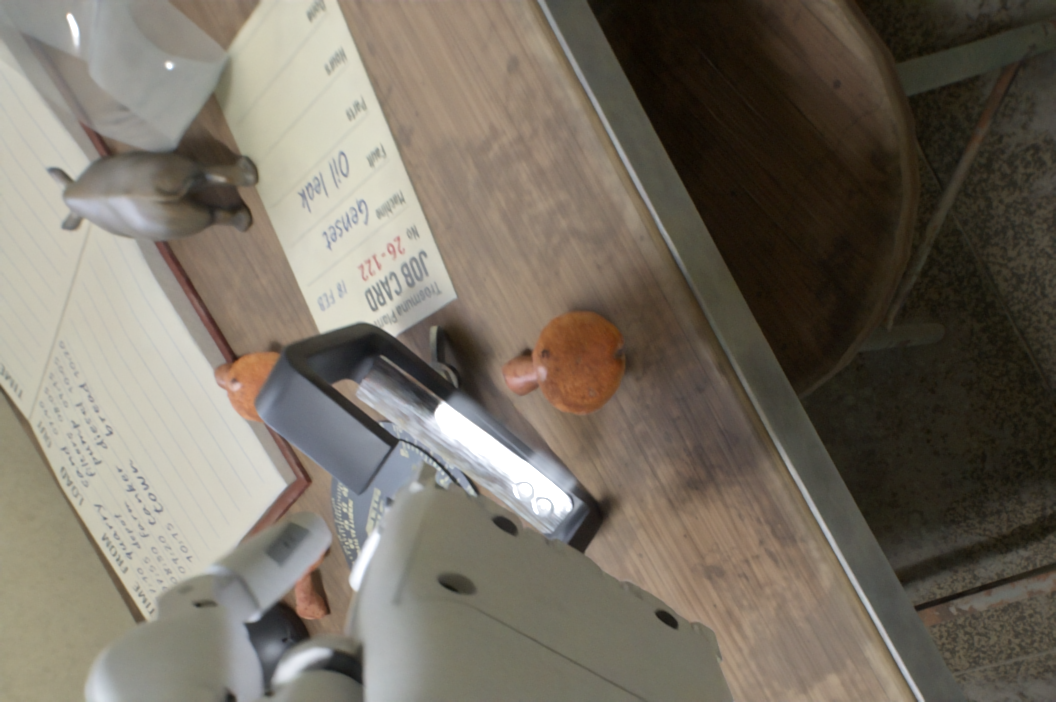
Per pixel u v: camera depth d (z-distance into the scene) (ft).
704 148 2.003
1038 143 2.905
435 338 1.304
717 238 2.058
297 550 0.645
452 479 1.422
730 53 1.895
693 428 1.104
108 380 1.976
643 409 1.143
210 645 0.493
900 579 3.729
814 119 1.833
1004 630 3.530
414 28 1.163
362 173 1.313
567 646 0.478
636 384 1.136
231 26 1.386
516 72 1.088
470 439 1.220
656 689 0.500
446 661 0.411
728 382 1.052
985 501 3.397
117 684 0.478
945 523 3.523
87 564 2.592
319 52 1.281
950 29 2.952
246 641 0.543
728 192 2.003
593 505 1.244
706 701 0.527
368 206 1.330
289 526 0.649
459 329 1.306
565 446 1.254
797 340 2.020
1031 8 2.815
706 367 1.062
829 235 1.894
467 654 0.419
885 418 3.525
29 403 2.347
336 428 1.030
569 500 1.230
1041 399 3.152
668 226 1.055
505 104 1.114
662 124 2.047
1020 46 2.356
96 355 1.979
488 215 1.194
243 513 1.836
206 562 2.028
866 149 1.791
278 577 0.627
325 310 1.485
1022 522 3.340
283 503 1.779
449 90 1.162
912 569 3.679
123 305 1.816
